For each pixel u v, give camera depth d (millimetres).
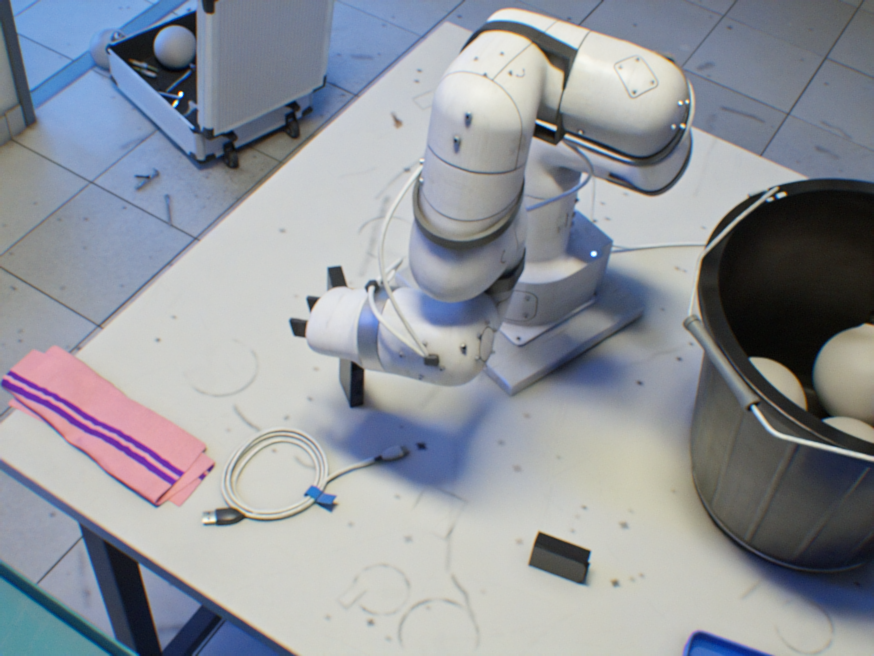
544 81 891
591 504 1157
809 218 1105
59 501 1127
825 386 1130
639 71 882
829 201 1095
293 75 2511
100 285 2366
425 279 935
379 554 1105
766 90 2946
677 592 1099
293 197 1413
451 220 896
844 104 2934
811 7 3217
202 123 2451
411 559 1104
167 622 1899
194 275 1320
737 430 1010
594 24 3079
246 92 2443
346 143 1484
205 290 1306
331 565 1094
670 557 1123
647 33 3070
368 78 2862
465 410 1222
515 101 844
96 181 2563
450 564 1103
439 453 1185
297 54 2468
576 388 1251
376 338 1002
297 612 1060
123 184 2562
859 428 1098
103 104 2735
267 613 1057
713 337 959
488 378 1252
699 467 1129
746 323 1173
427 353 975
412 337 966
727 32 3102
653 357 1287
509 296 1033
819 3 3234
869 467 892
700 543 1135
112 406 1188
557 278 1228
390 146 1485
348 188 1430
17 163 2585
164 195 2528
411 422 1208
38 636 1042
